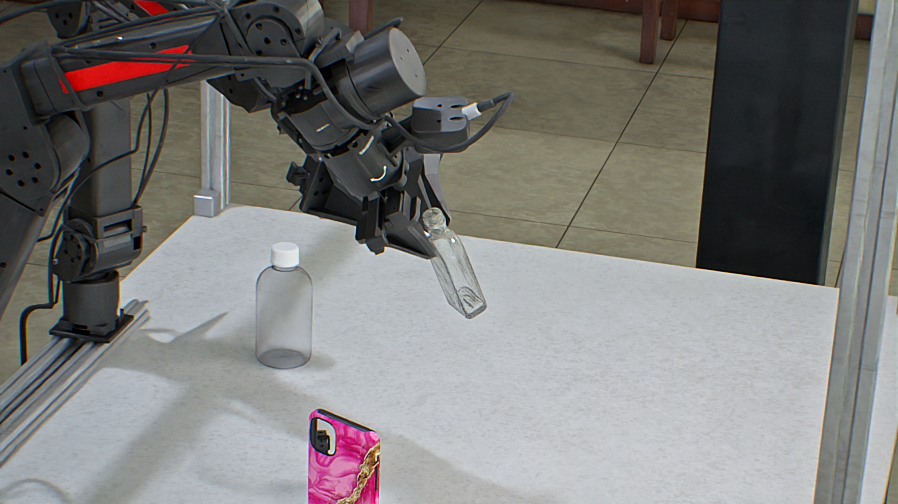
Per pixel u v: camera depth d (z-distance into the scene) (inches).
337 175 75.48
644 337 101.65
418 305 103.40
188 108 216.50
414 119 74.36
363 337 99.75
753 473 89.98
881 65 54.35
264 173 201.31
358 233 76.18
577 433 92.30
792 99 136.33
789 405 96.01
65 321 95.97
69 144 76.30
